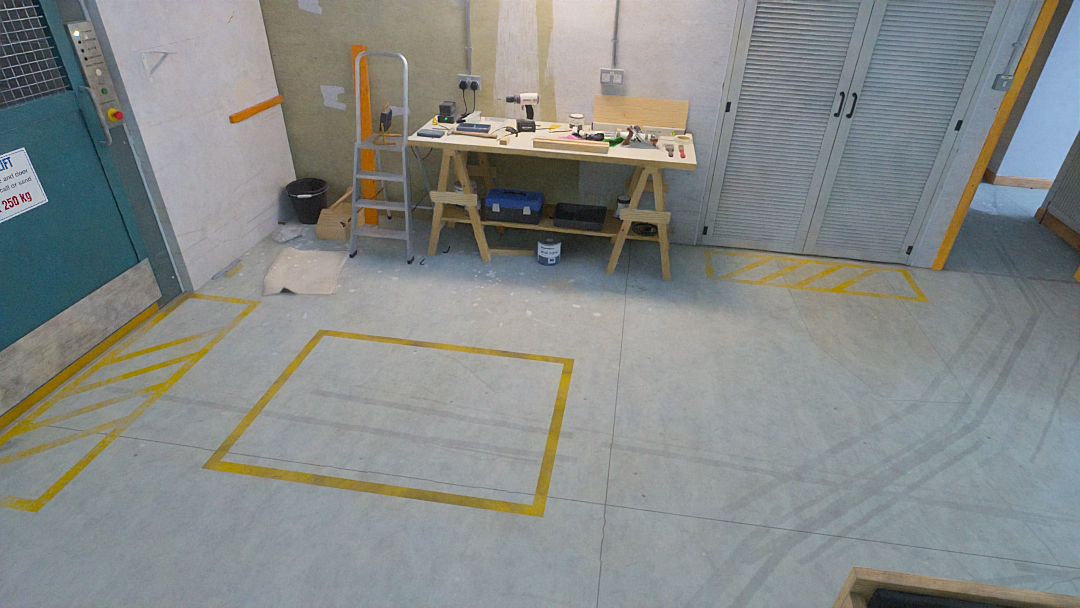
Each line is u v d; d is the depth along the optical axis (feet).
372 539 7.001
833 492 7.893
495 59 12.383
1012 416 9.329
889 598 4.538
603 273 12.671
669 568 6.847
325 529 7.087
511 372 9.736
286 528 7.074
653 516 7.450
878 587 4.619
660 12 11.499
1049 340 11.213
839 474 8.165
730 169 12.959
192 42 10.633
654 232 12.461
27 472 7.591
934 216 12.889
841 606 4.813
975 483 8.124
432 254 12.982
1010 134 17.951
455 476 7.856
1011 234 15.359
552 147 11.271
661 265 13.087
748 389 9.624
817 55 11.557
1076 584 6.870
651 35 11.738
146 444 8.085
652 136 11.786
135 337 10.090
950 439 8.835
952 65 11.326
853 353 10.590
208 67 11.097
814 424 8.991
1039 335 11.346
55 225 8.557
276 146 13.491
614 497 7.675
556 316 11.194
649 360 10.166
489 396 9.218
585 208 13.086
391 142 12.128
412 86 12.918
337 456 8.058
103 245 9.394
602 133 11.874
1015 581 6.875
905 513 7.646
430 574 6.657
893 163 12.425
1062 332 11.471
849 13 11.107
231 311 10.876
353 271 12.295
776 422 8.994
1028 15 10.653
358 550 6.870
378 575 6.619
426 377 9.537
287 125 13.793
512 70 12.455
